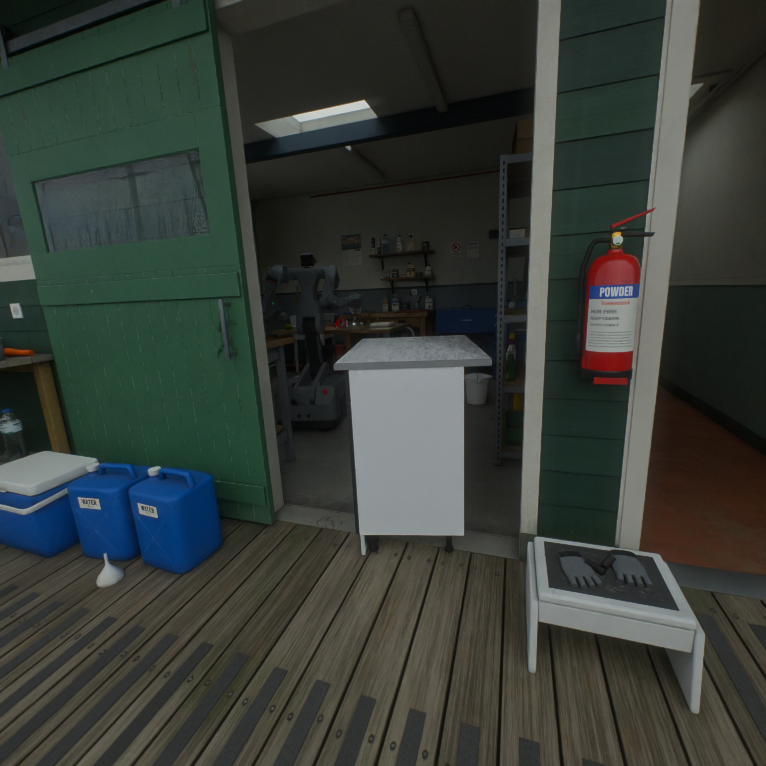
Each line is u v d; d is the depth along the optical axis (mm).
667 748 932
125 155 1694
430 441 1531
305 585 1512
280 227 5757
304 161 4214
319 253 5655
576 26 1159
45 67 1709
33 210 1938
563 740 958
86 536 1705
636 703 1035
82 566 1683
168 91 1562
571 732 975
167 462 2036
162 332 1850
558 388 1400
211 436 1899
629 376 1196
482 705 1048
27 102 1799
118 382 2018
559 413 1420
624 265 1120
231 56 1642
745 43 2447
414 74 2626
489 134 3707
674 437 2771
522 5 2028
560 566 1198
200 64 1494
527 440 1475
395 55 2406
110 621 1380
